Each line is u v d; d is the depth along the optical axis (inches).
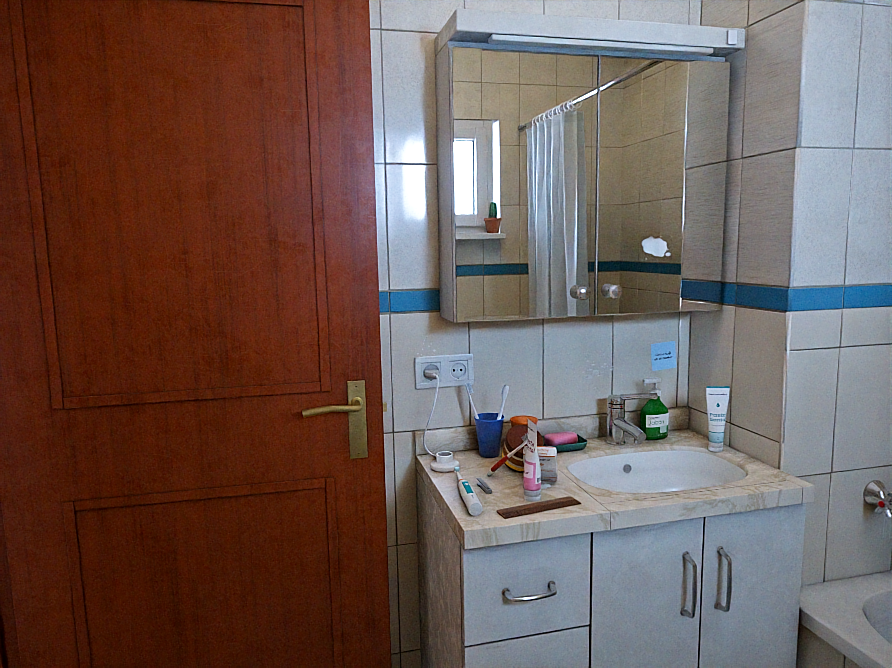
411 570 66.49
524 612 50.11
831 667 54.84
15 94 48.49
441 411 64.98
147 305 52.43
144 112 50.49
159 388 53.48
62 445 52.50
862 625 54.46
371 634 60.41
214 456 55.17
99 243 51.07
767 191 58.46
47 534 53.17
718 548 53.73
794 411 58.26
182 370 53.68
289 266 54.37
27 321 50.73
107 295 51.70
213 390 54.27
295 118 52.89
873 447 61.07
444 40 56.40
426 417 64.68
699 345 69.32
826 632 54.53
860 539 62.18
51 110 49.13
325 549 58.36
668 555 52.70
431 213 62.07
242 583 57.17
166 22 49.97
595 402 69.12
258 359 54.86
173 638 56.53
